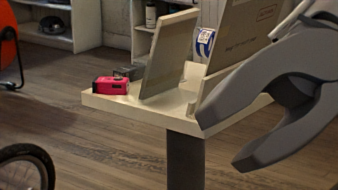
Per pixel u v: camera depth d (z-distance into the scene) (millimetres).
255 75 512
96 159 3572
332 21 555
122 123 4057
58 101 4434
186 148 1271
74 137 3858
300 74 522
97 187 3268
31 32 5800
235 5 1050
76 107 4325
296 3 4220
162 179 3344
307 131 510
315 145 3726
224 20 1044
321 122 512
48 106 4346
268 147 509
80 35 5522
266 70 513
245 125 4013
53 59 5369
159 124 1145
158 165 3497
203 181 1316
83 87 4704
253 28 1142
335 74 522
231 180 3329
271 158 508
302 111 539
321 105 514
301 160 3543
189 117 1112
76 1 5409
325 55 523
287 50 518
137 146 3731
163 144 3754
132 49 4961
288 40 520
